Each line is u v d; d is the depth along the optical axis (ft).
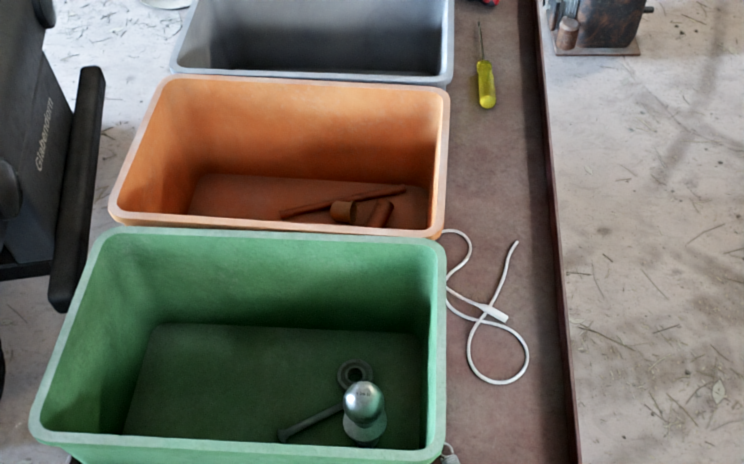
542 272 3.431
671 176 7.235
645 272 6.528
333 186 3.770
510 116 4.089
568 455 2.887
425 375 2.853
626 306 6.310
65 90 8.152
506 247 3.525
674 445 5.542
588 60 8.351
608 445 5.549
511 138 3.982
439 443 2.279
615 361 5.986
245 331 3.244
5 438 5.648
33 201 5.169
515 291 3.368
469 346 3.176
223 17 4.099
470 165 3.862
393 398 3.037
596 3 7.924
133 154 3.074
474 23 4.619
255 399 3.042
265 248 2.835
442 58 3.746
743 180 7.189
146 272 3.000
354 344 3.197
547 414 2.995
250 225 2.828
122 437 2.305
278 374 3.112
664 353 6.025
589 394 5.809
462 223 3.620
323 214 3.655
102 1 9.189
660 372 5.919
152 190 3.252
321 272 2.928
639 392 5.814
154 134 3.256
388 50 4.216
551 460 2.876
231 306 3.147
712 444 5.533
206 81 3.375
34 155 5.306
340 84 3.331
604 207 7.000
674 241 6.737
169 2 9.144
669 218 6.906
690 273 6.514
